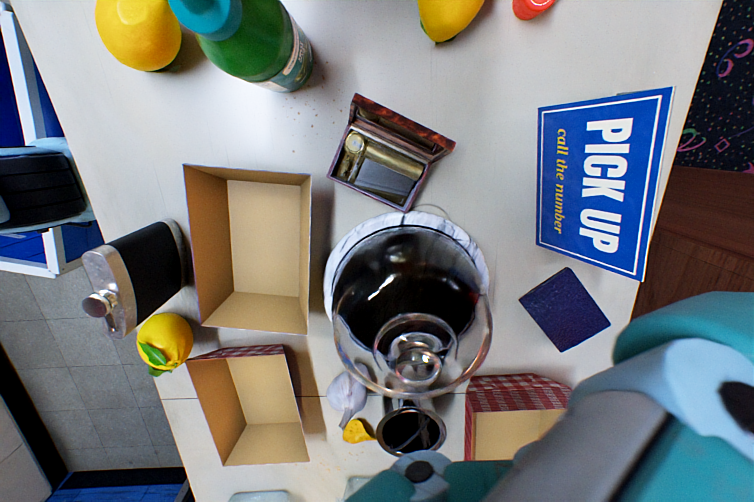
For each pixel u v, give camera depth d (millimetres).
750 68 1165
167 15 261
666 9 288
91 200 367
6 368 1739
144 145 343
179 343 370
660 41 296
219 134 337
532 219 357
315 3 294
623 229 267
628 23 292
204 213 336
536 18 293
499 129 326
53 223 525
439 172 343
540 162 331
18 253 806
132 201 365
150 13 252
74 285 1566
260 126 333
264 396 458
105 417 1861
